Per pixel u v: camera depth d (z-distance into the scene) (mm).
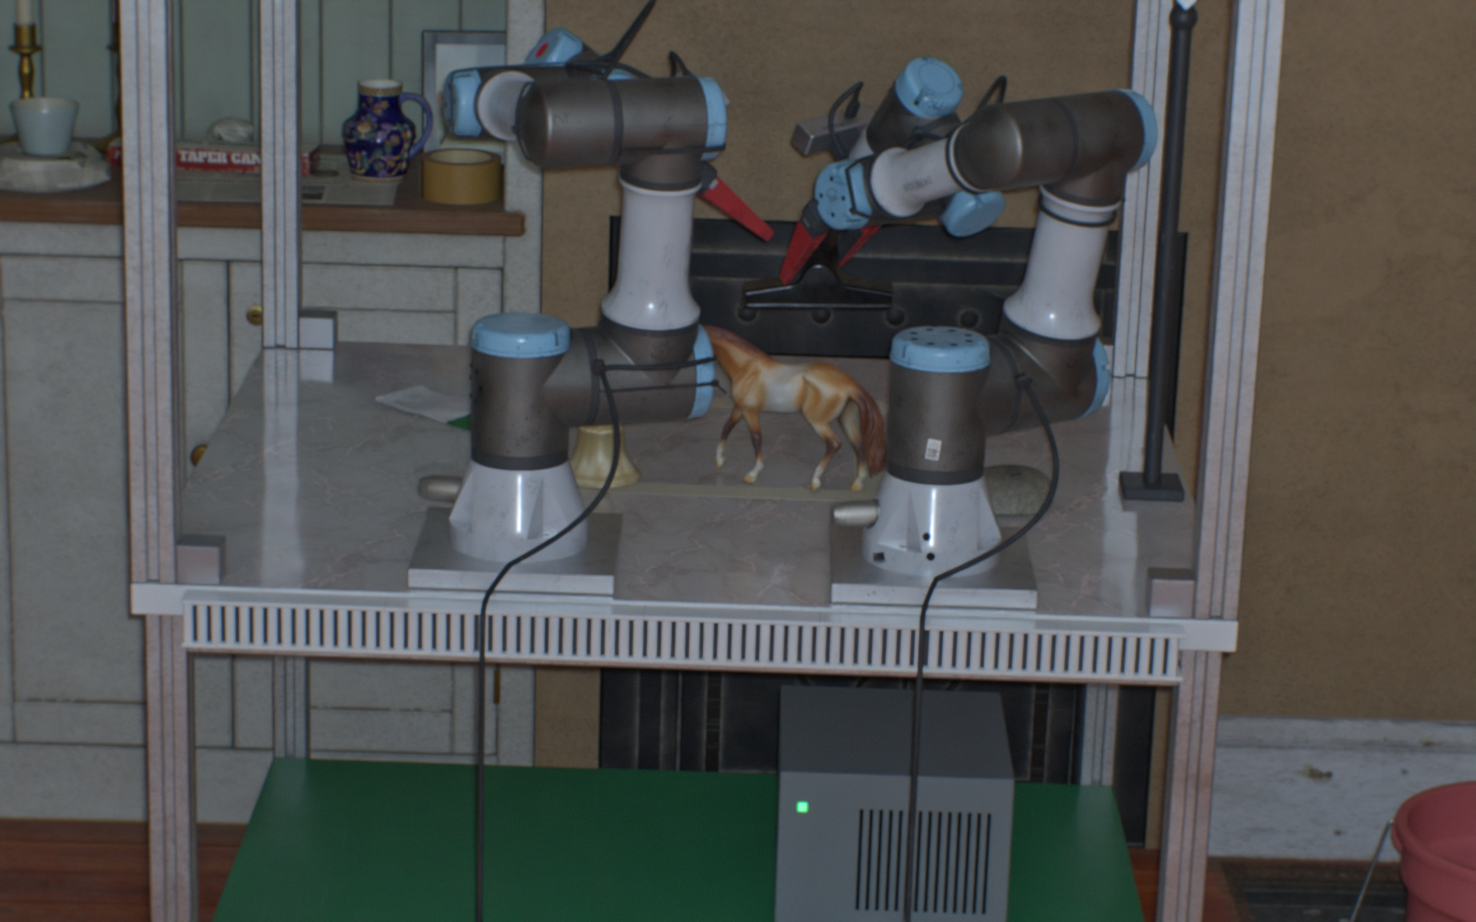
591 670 4347
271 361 3823
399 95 4282
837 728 3642
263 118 3801
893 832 3538
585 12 4107
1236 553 3081
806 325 4223
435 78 4393
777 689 4356
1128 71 3814
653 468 3486
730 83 4133
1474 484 4289
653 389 3148
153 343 3045
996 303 4217
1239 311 3026
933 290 4212
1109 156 3078
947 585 3112
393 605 3076
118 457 4270
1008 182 3029
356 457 3489
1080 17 4115
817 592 3138
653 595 3116
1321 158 4168
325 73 4496
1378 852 3926
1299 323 4227
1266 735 4355
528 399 3110
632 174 3082
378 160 4275
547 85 3033
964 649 3078
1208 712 3135
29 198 4163
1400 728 4367
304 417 3619
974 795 3526
